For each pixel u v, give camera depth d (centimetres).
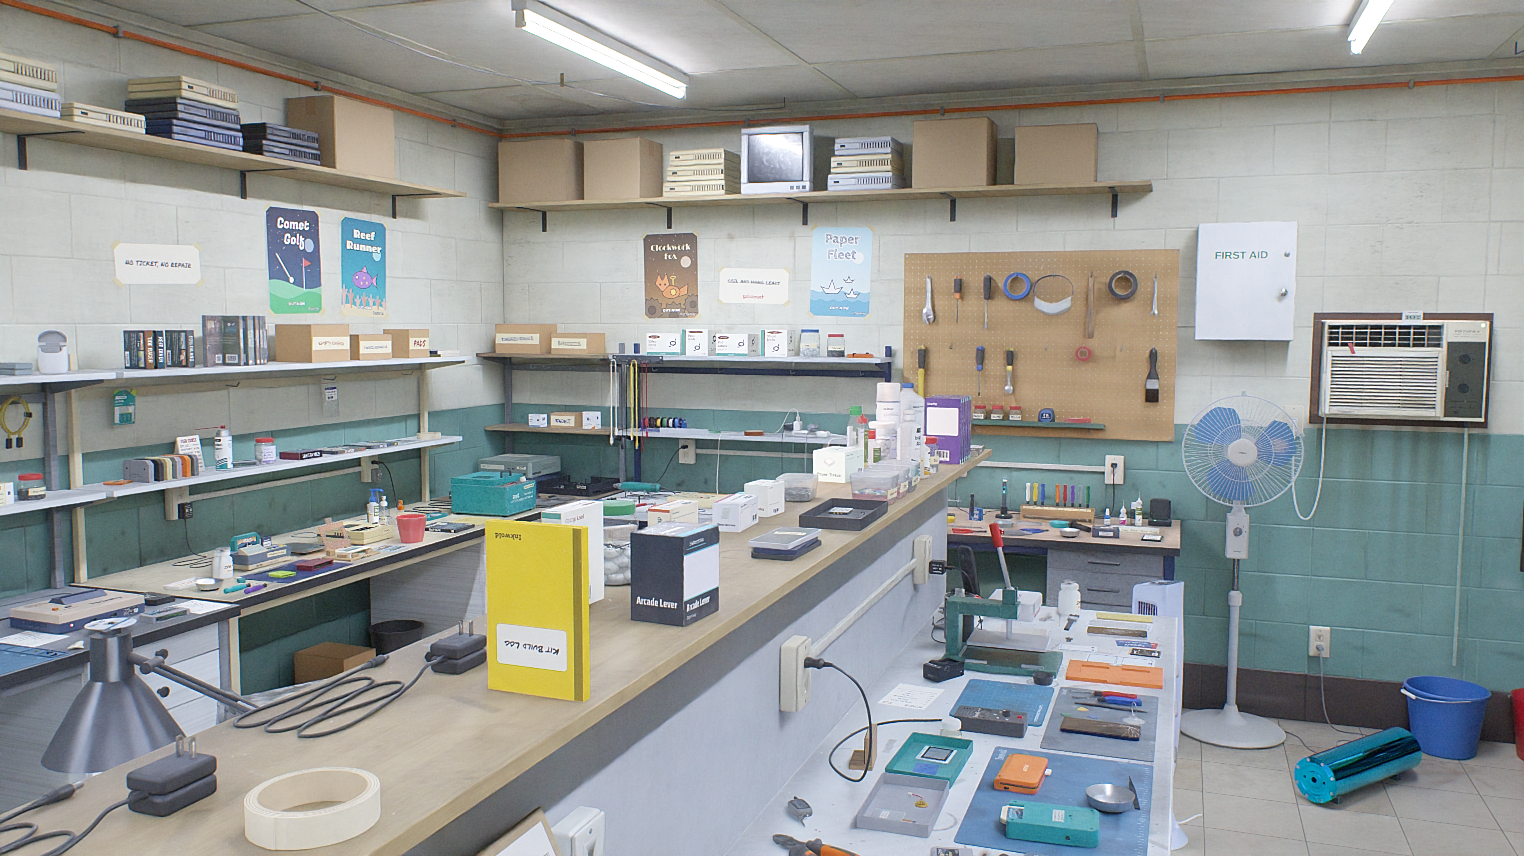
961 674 267.9
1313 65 443.8
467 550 465.9
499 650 115.2
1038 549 442.6
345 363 435.7
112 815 86.2
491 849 113.7
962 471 293.1
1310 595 468.5
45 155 347.6
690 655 132.3
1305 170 457.0
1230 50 419.9
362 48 421.6
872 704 248.6
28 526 346.3
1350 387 445.9
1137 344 480.2
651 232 553.2
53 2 347.2
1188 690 487.0
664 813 157.6
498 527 114.1
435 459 533.9
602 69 455.4
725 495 517.5
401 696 113.7
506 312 583.1
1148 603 357.4
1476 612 449.0
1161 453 483.3
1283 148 459.0
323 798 88.8
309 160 416.7
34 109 317.8
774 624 198.3
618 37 403.9
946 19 378.2
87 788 91.1
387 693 113.4
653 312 555.8
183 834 83.1
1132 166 478.4
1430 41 405.4
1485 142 435.9
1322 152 454.5
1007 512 499.9
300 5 362.1
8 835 82.8
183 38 391.2
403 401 510.7
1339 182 453.3
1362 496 459.2
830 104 515.9
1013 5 361.2
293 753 98.6
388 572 479.7
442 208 532.9
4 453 338.3
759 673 191.9
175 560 394.3
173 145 358.6
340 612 476.5
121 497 376.2
